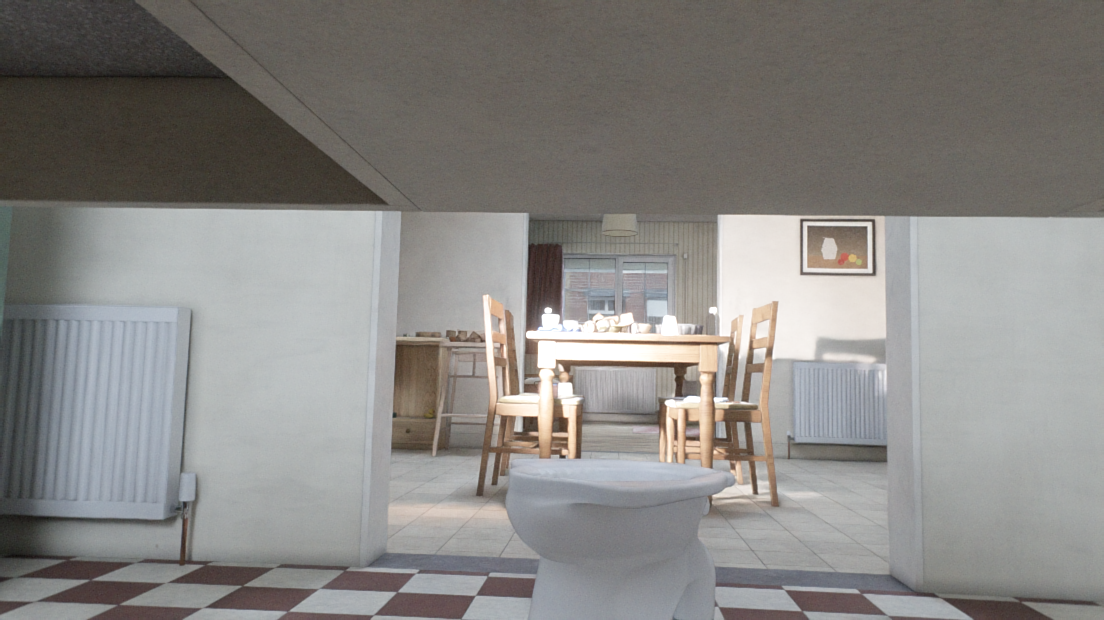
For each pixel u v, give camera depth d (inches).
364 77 12.34
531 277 430.51
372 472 92.47
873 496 161.83
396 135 15.26
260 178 21.90
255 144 22.00
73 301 96.37
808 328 243.47
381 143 15.82
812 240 245.43
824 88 12.32
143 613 72.20
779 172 17.22
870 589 87.15
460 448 246.09
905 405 90.29
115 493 89.89
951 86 12.14
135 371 91.01
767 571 94.07
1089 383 87.36
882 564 99.75
